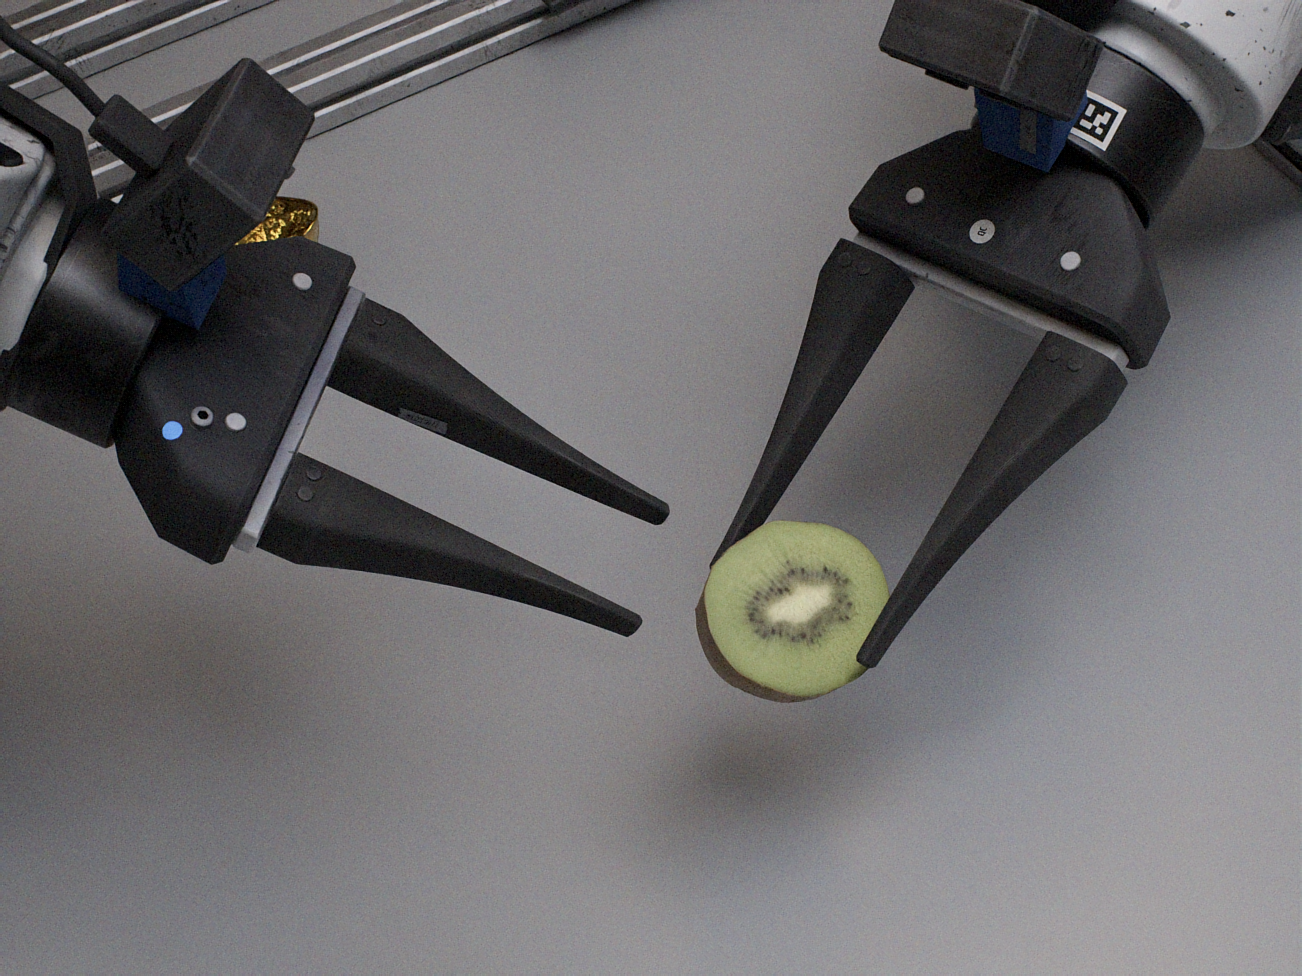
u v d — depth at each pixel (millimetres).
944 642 648
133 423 484
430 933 605
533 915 604
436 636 677
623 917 600
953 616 654
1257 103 522
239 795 646
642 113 839
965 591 660
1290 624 635
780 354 740
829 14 865
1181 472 680
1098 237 513
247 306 504
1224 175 769
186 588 705
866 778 620
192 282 474
